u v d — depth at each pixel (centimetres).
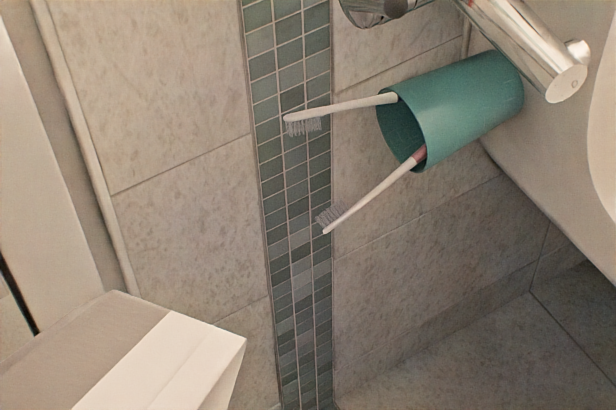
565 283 138.3
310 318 107.5
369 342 120.5
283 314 103.2
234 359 5.8
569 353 131.5
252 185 83.6
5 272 56.9
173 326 5.9
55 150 69.5
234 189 82.6
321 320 109.1
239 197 83.8
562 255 134.5
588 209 75.4
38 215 52.5
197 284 90.0
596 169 73.9
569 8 66.8
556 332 133.5
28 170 49.8
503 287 131.4
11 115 46.6
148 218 79.1
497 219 115.1
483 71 74.8
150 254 82.7
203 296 92.0
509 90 75.1
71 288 58.6
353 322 114.0
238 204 84.5
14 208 51.2
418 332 126.8
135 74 67.0
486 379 129.4
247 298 96.7
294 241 93.9
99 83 65.8
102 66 64.9
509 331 133.7
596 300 136.5
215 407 5.8
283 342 107.8
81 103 66.3
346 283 106.0
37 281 56.4
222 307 95.4
